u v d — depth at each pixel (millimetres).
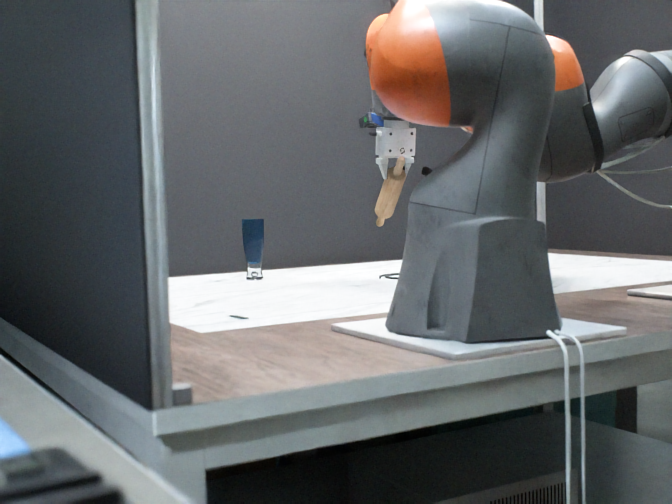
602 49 2549
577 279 1849
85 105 947
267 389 896
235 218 2267
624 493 2027
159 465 847
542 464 1857
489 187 1119
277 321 1362
